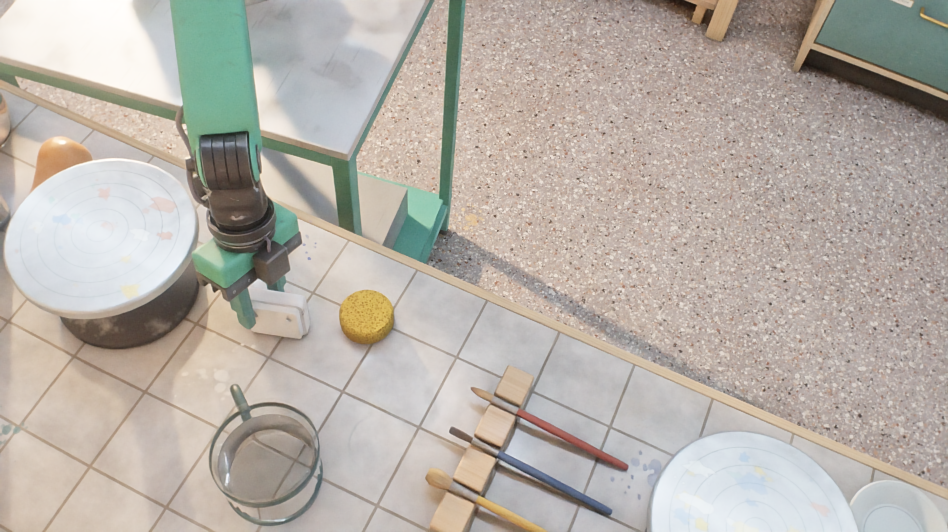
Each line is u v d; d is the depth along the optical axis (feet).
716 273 7.324
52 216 3.139
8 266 3.009
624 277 7.227
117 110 7.788
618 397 3.364
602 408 3.333
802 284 7.331
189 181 2.754
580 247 7.362
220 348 3.346
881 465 3.291
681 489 2.759
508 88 8.333
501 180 7.700
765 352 6.936
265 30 4.141
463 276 7.106
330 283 3.545
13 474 3.007
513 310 3.542
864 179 8.042
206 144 2.670
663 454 3.250
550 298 7.055
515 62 8.535
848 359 6.960
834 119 8.442
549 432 3.207
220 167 2.669
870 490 3.161
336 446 3.165
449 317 3.501
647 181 7.825
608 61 8.644
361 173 6.987
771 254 7.480
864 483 3.247
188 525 2.968
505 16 8.890
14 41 3.981
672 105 8.376
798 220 7.711
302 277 3.551
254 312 3.287
